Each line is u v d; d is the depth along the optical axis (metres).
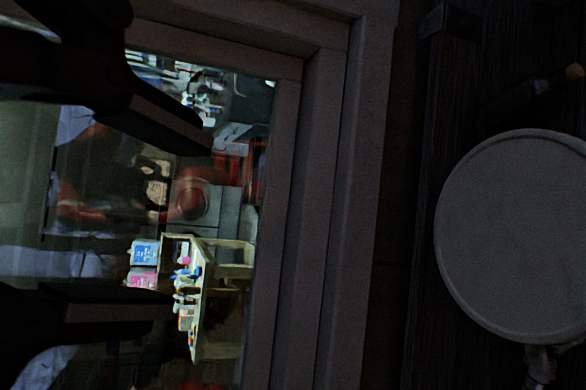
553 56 0.372
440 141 0.437
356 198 0.441
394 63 0.499
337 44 0.474
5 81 0.074
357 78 0.448
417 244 0.436
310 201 0.457
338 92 0.473
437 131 0.436
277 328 0.490
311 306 0.455
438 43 0.443
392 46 0.465
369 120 0.449
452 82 0.445
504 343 0.385
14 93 0.087
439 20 0.441
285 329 0.461
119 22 0.099
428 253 0.428
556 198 0.229
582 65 0.343
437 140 0.435
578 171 0.219
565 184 0.225
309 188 0.457
